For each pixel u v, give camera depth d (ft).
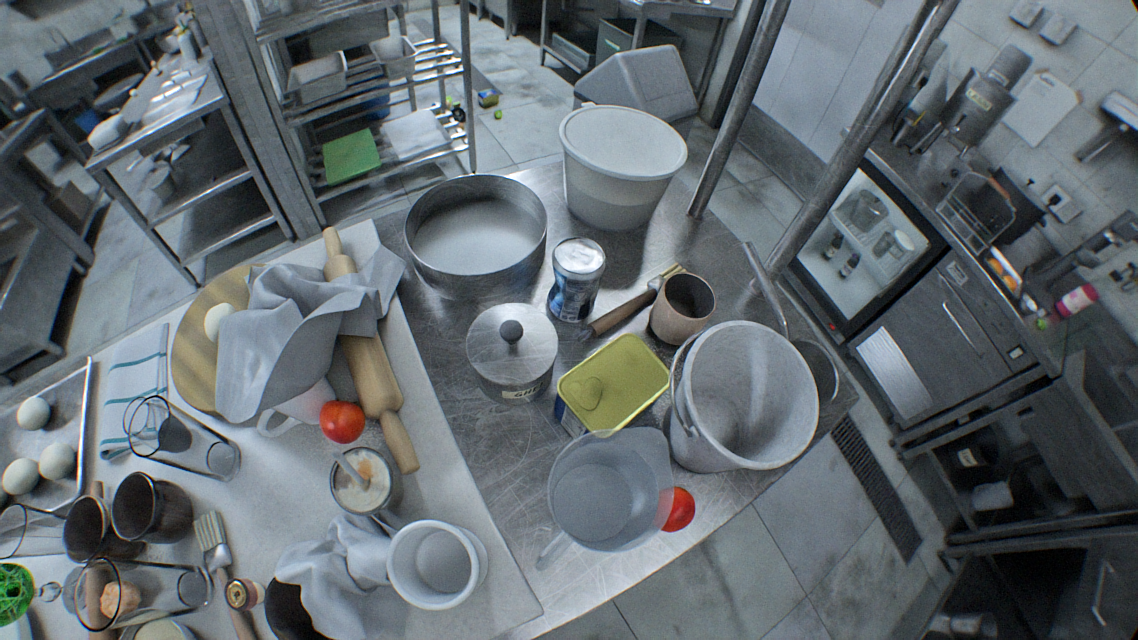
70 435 1.159
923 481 4.177
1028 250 3.099
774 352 1.432
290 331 1.193
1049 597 2.503
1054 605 2.432
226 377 1.204
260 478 1.298
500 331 1.477
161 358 1.473
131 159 7.014
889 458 4.386
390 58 5.043
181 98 3.289
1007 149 2.987
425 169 6.621
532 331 1.585
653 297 2.045
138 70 7.543
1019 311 2.426
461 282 1.804
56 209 4.434
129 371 1.382
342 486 1.094
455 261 2.017
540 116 7.757
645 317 1.977
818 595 3.438
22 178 4.023
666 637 3.264
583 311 1.863
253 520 1.202
